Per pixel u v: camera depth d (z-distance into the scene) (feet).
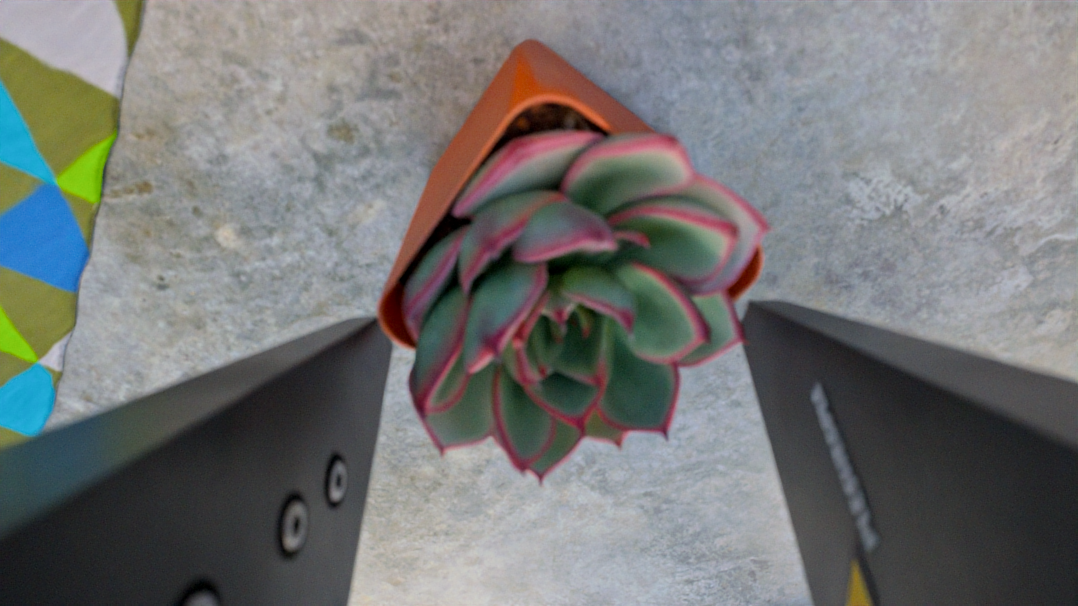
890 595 0.231
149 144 0.513
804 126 0.551
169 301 0.597
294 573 0.253
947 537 0.195
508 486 0.787
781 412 0.339
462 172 0.347
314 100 0.504
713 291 0.344
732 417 0.750
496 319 0.302
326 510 0.289
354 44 0.483
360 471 0.339
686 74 0.517
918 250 0.636
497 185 0.321
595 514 0.833
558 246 0.277
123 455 0.165
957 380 0.201
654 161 0.301
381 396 0.383
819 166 0.574
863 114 0.549
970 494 0.183
